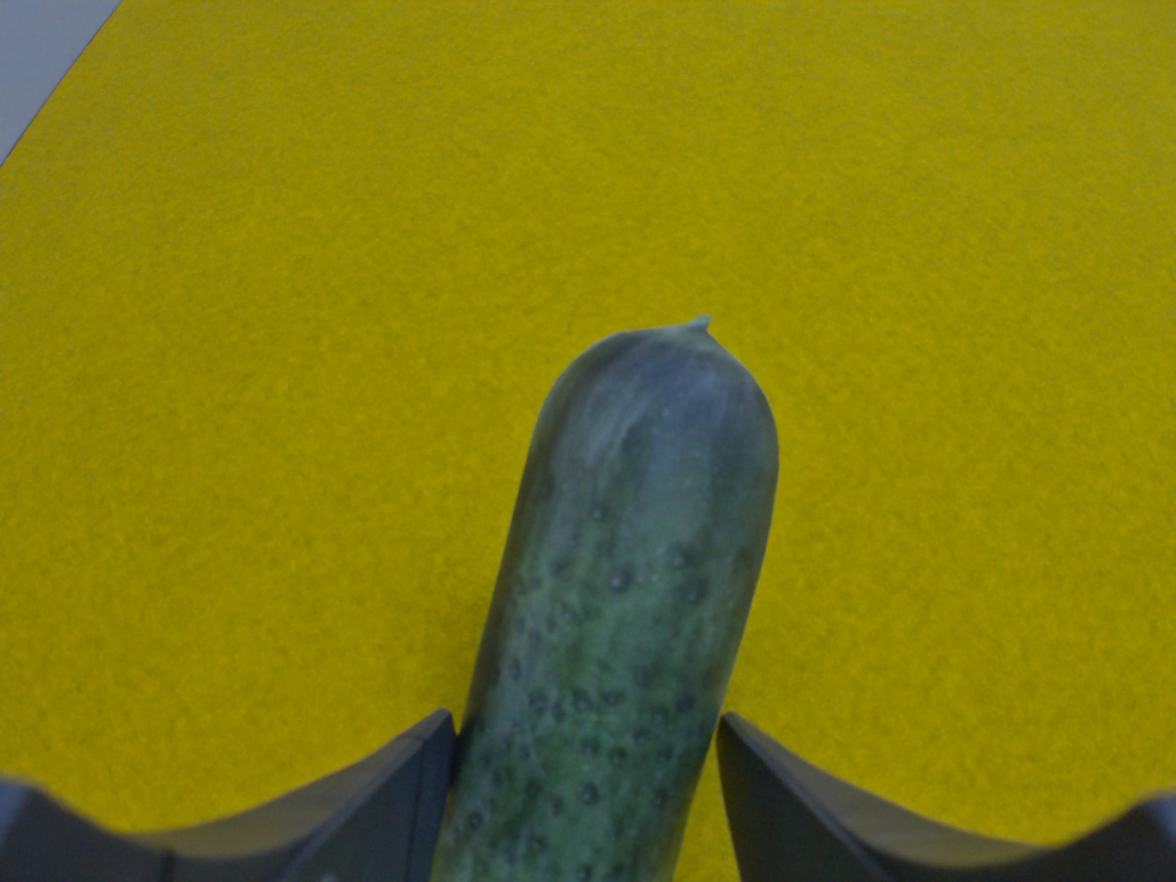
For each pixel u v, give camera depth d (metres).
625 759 0.119
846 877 0.073
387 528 0.239
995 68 0.337
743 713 0.211
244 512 0.243
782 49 0.342
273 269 0.289
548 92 0.331
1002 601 0.222
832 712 0.210
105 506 0.245
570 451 0.125
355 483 0.246
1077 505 0.235
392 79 0.340
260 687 0.217
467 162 0.312
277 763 0.207
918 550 0.230
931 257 0.283
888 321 0.269
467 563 0.233
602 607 0.119
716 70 0.335
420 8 0.367
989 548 0.230
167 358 0.272
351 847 0.082
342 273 0.287
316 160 0.317
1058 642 0.215
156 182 0.317
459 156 0.314
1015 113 0.322
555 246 0.289
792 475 0.243
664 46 0.345
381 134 0.322
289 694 0.216
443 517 0.240
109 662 0.221
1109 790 0.194
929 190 0.299
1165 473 0.239
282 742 0.210
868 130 0.316
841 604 0.224
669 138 0.315
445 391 0.261
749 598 0.131
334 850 0.077
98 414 0.262
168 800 0.202
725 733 0.134
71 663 0.220
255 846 0.064
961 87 0.330
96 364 0.272
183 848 0.056
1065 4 0.366
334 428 0.256
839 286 0.277
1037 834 0.191
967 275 0.278
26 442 0.258
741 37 0.347
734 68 0.336
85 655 0.222
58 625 0.226
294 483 0.247
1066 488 0.238
